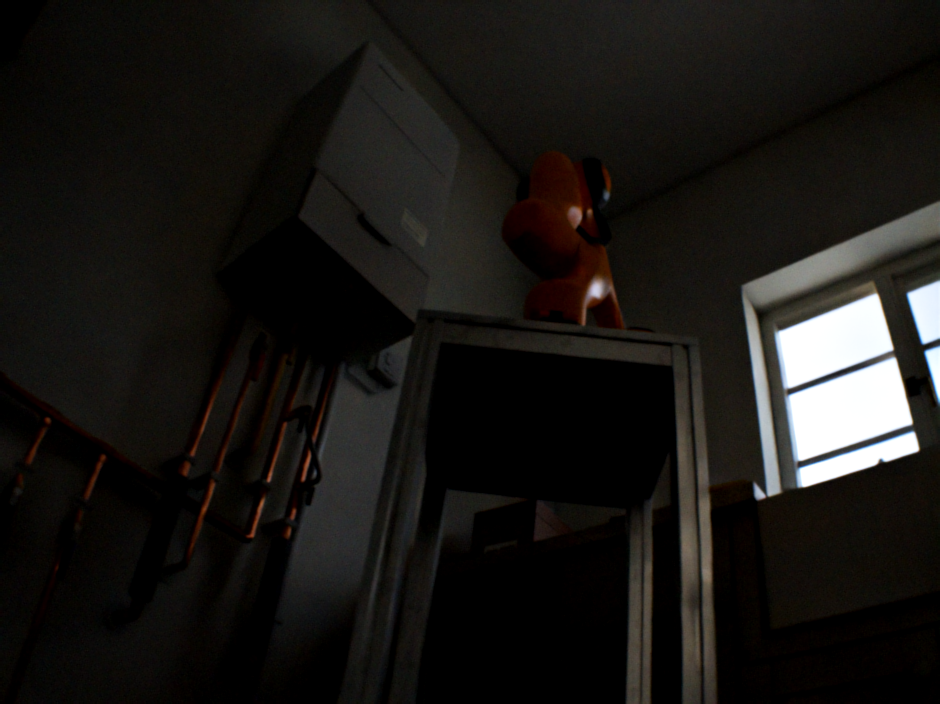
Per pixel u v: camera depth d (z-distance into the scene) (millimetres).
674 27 2449
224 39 1873
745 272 2459
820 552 1180
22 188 1288
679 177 2933
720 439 2176
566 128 2835
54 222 1330
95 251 1392
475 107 2815
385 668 771
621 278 2886
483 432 1227
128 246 1461
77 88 1450
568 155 2930
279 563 1424
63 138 1393
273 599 1383
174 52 1713
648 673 1073
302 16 2185
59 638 1108
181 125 1670
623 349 1001
